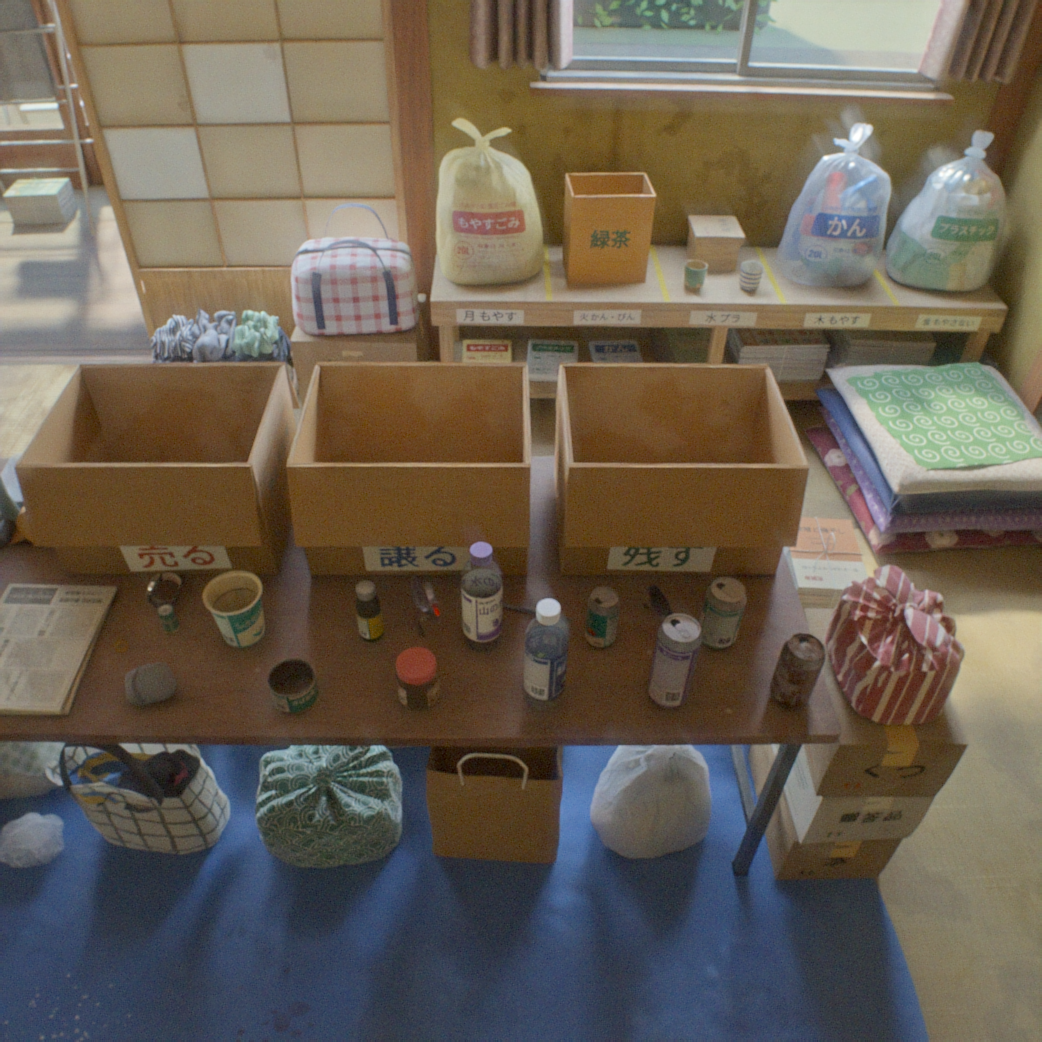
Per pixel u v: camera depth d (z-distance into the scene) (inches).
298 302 105.91
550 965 64.86
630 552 62.42
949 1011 62.34
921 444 93.20
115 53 98.90
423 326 115.00
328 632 59.81
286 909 67.70
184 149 106.69
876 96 99.59
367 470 56.78
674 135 104.68
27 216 158.49
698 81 100.29
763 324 104.61
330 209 112.30
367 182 109.97
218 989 63.15
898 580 56.55
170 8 95.05
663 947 65.88
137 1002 62.25
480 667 57.77
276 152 107.20
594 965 64.88
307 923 66.93
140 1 95.24
